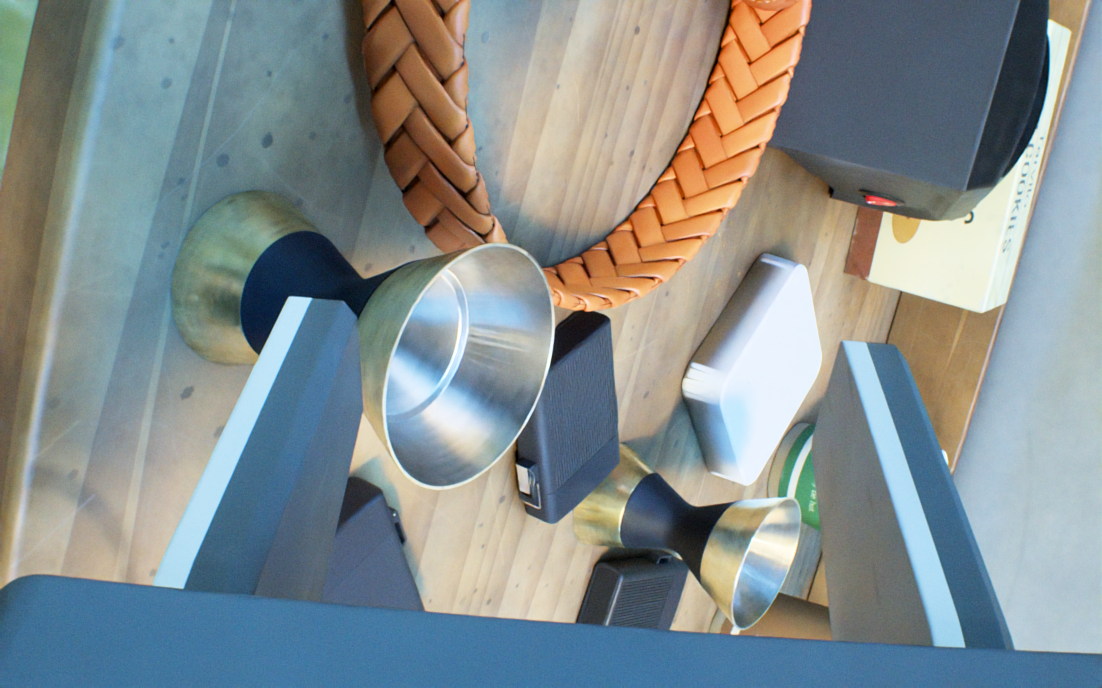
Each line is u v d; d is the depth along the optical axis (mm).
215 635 82
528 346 268
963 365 715
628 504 458
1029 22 400
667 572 524
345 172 305
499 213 366
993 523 714
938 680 83
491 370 271
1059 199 694
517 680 81
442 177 294
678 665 83
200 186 268
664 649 84
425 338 271
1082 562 681
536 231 386
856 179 506
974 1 409
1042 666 85
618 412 471
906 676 83
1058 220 694
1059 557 689
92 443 264
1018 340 707
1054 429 693
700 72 444
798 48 430
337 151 301
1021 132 401
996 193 581
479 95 341
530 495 415
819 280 614
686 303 492
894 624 112
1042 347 699
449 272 259
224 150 270
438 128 283
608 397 428
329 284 261
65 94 242
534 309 264
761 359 524
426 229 328
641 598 508
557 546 463
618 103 403
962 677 84
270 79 275
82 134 240
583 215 406
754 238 530
